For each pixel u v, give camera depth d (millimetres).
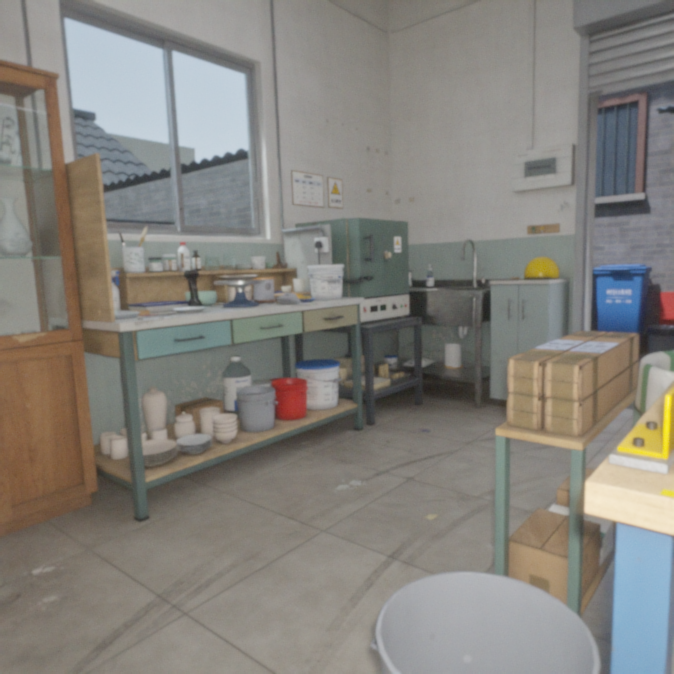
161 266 2694
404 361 4341
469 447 2840
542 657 839
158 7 2718
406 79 4197
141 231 2781
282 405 2844
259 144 3358
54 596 1634
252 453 2856
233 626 1469
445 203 4117
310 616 1500
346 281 3297
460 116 3950
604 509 420
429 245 4253
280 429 2700
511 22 3632
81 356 2160
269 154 3357
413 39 4115
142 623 1494
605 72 3247
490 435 3026
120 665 1336
